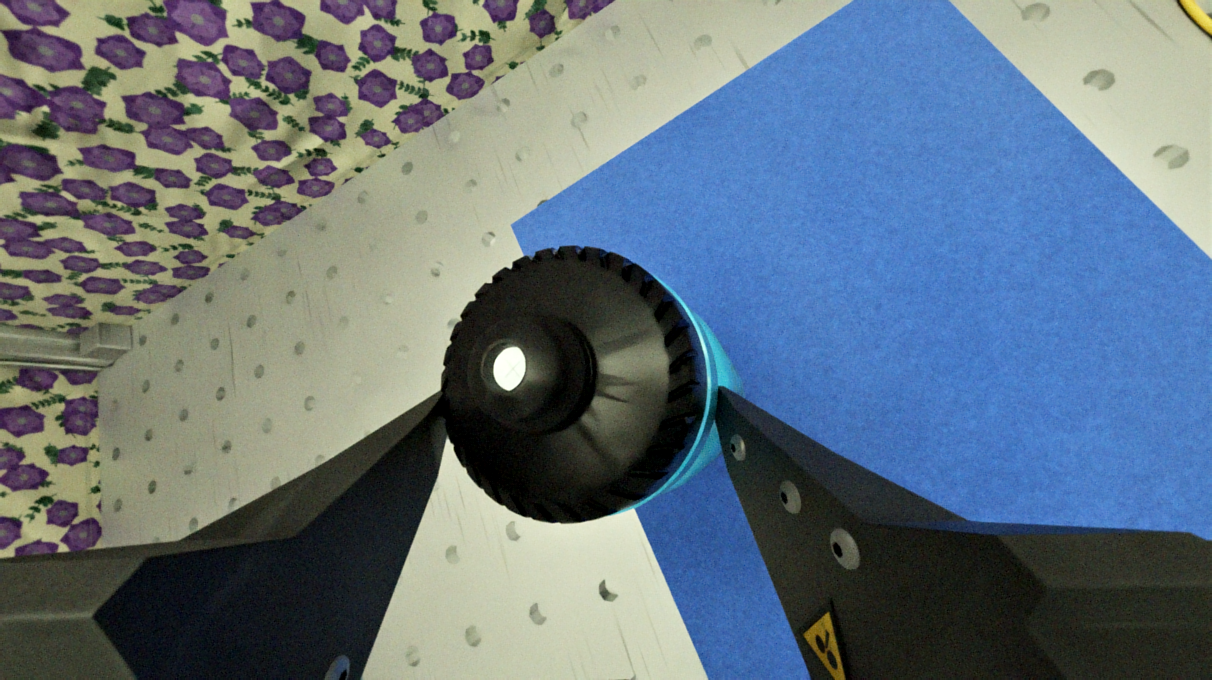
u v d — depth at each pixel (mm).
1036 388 225
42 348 446
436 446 114
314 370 393
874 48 280
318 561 73
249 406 412
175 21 270
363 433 364
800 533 87
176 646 51
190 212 391
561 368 88
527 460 102
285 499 77
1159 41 236
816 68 290
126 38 269
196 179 366
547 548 297
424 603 319
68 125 300
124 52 275
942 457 233
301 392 394
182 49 284
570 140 347
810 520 84
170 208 381
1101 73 244
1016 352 230
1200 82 228
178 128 325
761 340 272
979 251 243
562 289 107
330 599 77
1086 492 213
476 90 383
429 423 109
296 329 409
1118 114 237
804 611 88
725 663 249
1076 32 249
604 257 111
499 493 107
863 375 251
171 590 50
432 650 311
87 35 262
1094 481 212
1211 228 217
